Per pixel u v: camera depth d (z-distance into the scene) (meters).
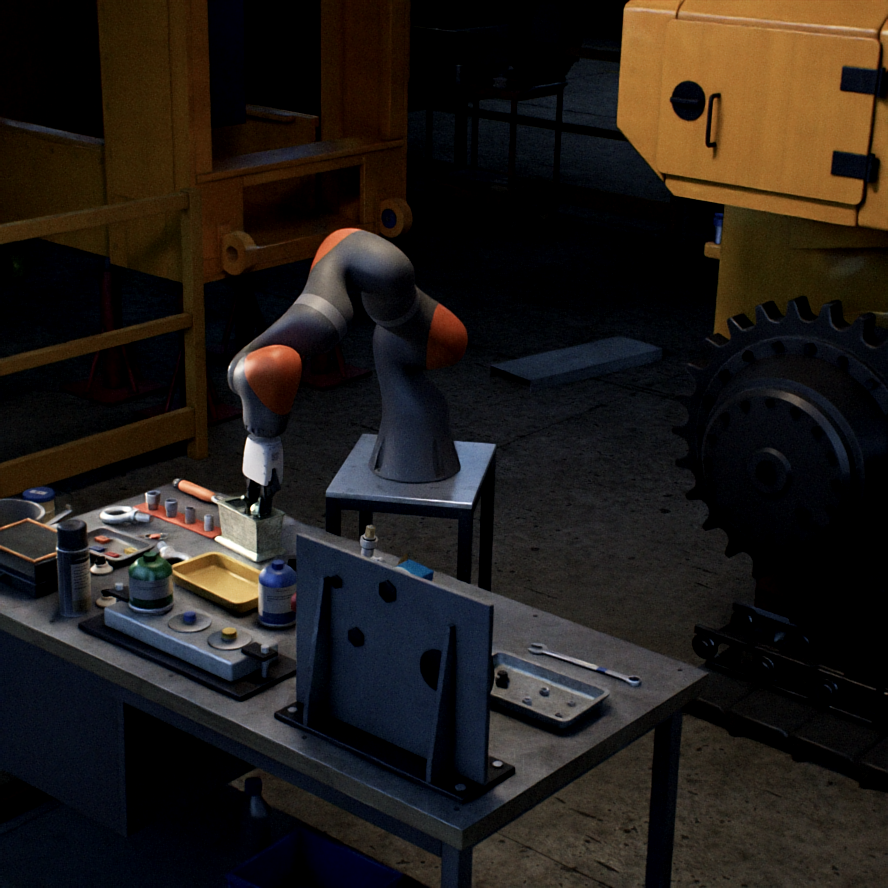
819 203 4.573
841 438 4.747
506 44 11.405
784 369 4.884
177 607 3.663
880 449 4.778
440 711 3.085
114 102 7.050
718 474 5.000
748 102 4.616
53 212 7.585
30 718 3.950
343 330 4.018
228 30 7.501
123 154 7.094
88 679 3.656
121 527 4.195
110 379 7.853
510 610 3.813
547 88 10.934
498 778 3.142
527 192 11.130
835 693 5.056
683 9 4.697
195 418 7.041
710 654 5.306
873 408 4.796
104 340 6.587
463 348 4.465
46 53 9.118
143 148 7.008
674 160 4.803
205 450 7.120
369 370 8.222
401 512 4.440
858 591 5.049
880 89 4.366
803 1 4.527
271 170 7.217
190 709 3.408
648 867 3.694
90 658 3.580
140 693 3.500
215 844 4.198
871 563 4.973
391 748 3.225
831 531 4.830
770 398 4.831
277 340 4.002
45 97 9.212
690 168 4.776
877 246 5.038
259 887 3.799
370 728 3.266
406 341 4.384
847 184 4.493
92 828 4.255
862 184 4.468
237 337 8.442
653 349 8.518
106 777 3.815
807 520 4.850
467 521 4.416
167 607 3.630
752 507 4.952
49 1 9.000
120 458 6.789
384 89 7.676
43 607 3.777
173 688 3.448
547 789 3.183
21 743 3.997
